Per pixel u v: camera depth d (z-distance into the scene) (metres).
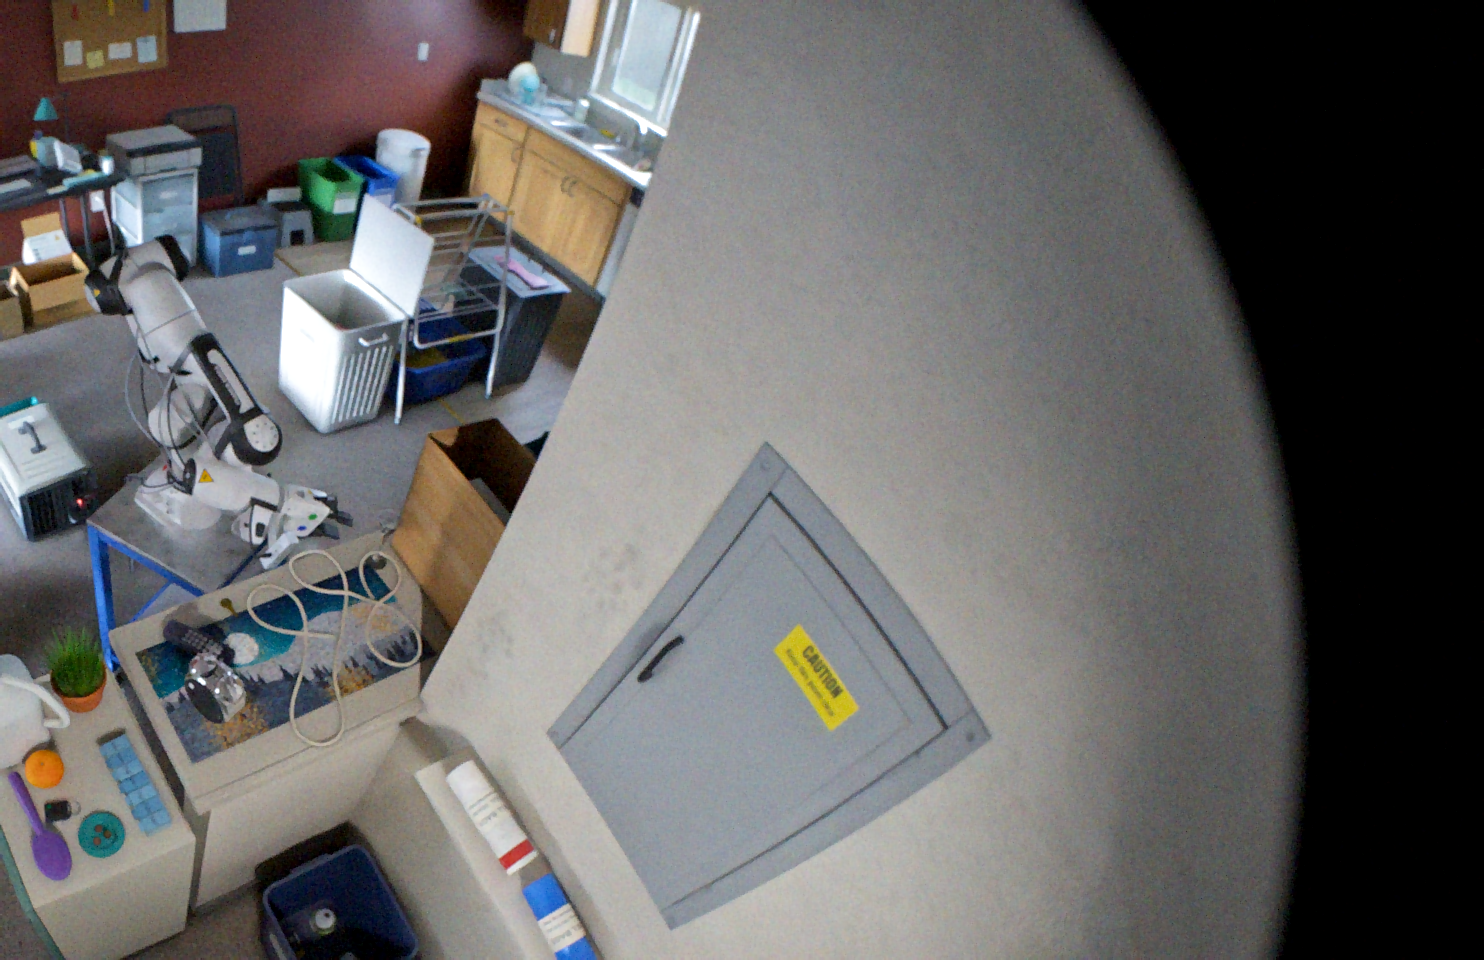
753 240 0.468
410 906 1.826
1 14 2.639
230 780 1.379
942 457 0.372
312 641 1.517
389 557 1.612
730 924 0.800
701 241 0.524
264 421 1.298
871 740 0.527
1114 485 0.204
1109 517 0.217
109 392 3.334
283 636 1.527
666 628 0.815
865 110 0.284
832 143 0.334
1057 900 0.314
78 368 3.440
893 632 0.478
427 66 3.500
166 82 3.229
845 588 0.518
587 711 0.983
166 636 1.522
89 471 2.709
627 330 0.670
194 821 1.655
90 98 3.183
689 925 0.882
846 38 0.255
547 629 1.016
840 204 0.361
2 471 2.764
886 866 0.536
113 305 1.349
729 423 0.595
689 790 0.817
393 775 1.678
